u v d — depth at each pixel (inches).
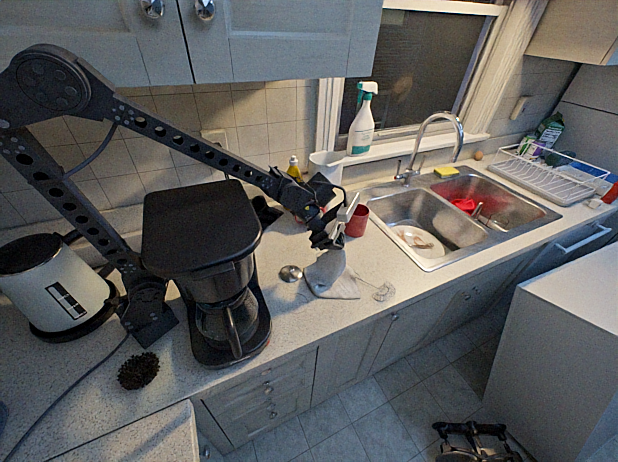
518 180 52.60
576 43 41.62
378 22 21.54
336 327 26.57
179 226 17.36
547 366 39.78
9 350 23.43
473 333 65.66
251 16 17.88
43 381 21.68
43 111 12.17
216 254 15.58
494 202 51.94
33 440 18.79
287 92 34.11
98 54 15.69
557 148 63.37
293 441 47.67
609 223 58.44
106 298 26.24
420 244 46.67
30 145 13.42
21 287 20.41
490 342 64.03
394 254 35.02
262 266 32.34
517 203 48.32
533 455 45.21
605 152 56.25
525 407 44.61
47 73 11.54
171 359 23.47
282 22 18.89
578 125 59.02
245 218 18.33
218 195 20.38
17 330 24.84
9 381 21.57
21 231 30.18
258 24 18.38
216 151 18.07
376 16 21.19
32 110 11.98
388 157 47.26
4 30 13.72
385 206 47.54
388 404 52.88
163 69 17.41
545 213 44.19
